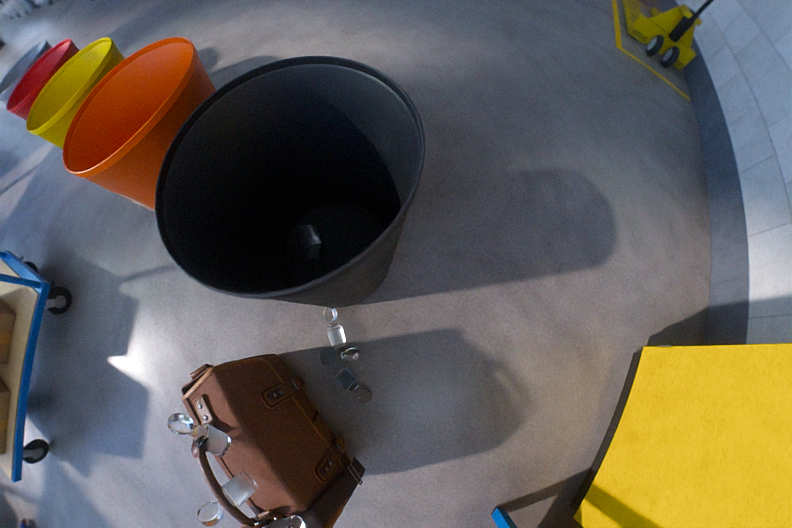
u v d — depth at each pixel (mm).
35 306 555
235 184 505
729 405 311
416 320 757
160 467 629
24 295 557
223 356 726
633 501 412
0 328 473
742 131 687
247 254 554
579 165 886
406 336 748
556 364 728
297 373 721
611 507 458
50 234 816
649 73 1098
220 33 1089
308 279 775
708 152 921
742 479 215
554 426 686
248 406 442
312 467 462
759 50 544
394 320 757
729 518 199
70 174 894
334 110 473
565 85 993
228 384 434
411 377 723
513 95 956
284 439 458
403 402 708
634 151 921
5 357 487
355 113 464
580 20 1185
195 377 445
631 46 1164
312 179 692
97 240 807
